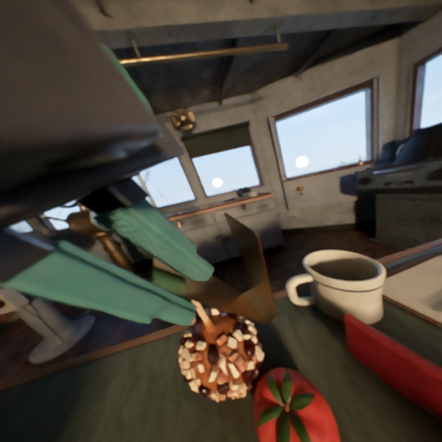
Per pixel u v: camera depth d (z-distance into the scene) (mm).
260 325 203
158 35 779
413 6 933
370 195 1652
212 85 1396
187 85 1327
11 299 887
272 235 1744
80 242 1992
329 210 1915
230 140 1760
